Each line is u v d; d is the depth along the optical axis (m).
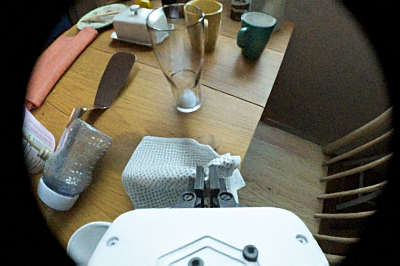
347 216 0.359
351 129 0.849
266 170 0.557
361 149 0.415
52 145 0.273
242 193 0.521
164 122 0.306
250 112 0.316
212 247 0.061
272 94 0.943
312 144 0.603
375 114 0.696
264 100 0.331
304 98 0.857
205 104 0.326
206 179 0.150
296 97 0.878
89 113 0.318
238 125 0.302
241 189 0.527
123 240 0.064
